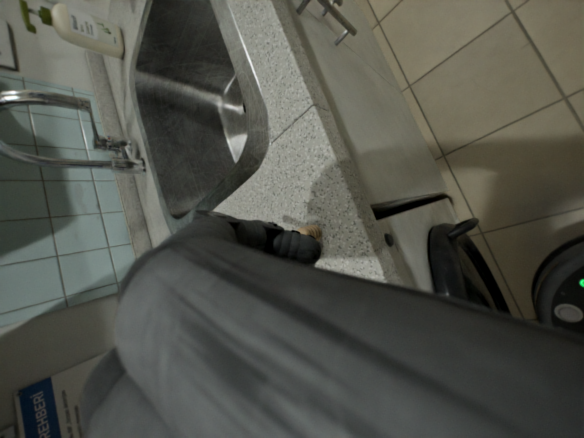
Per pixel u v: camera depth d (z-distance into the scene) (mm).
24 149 578
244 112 692
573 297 590
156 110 645
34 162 489
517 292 822
